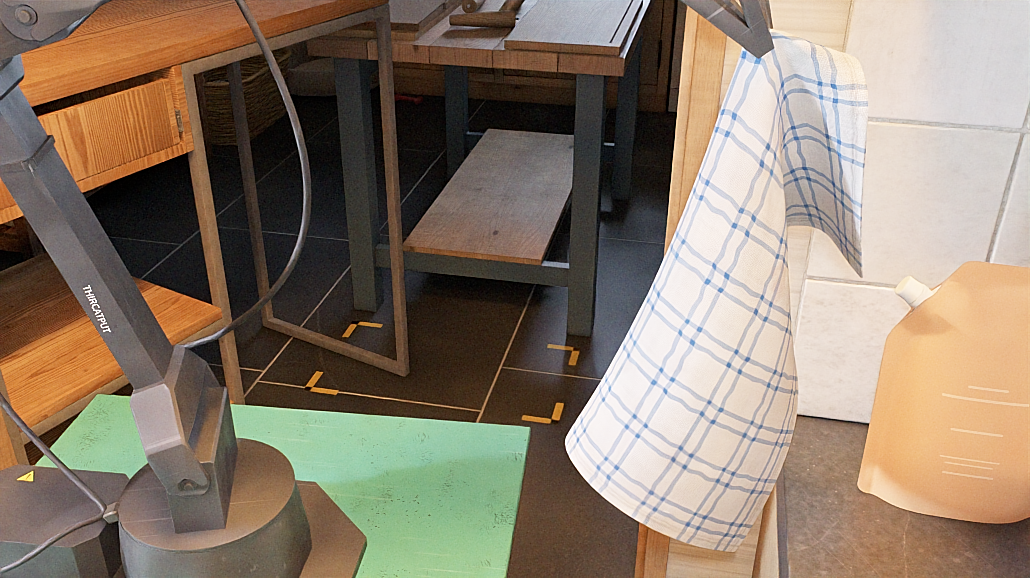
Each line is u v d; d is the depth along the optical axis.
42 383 1.606
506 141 3.436
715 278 0.546
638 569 1.106
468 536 0.766
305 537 0.723
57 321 1.786
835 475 0.738
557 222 2.827
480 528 0.775
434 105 4.509
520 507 2.047
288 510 0.684
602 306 2.822
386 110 2.138
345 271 3.008
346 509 0.793
